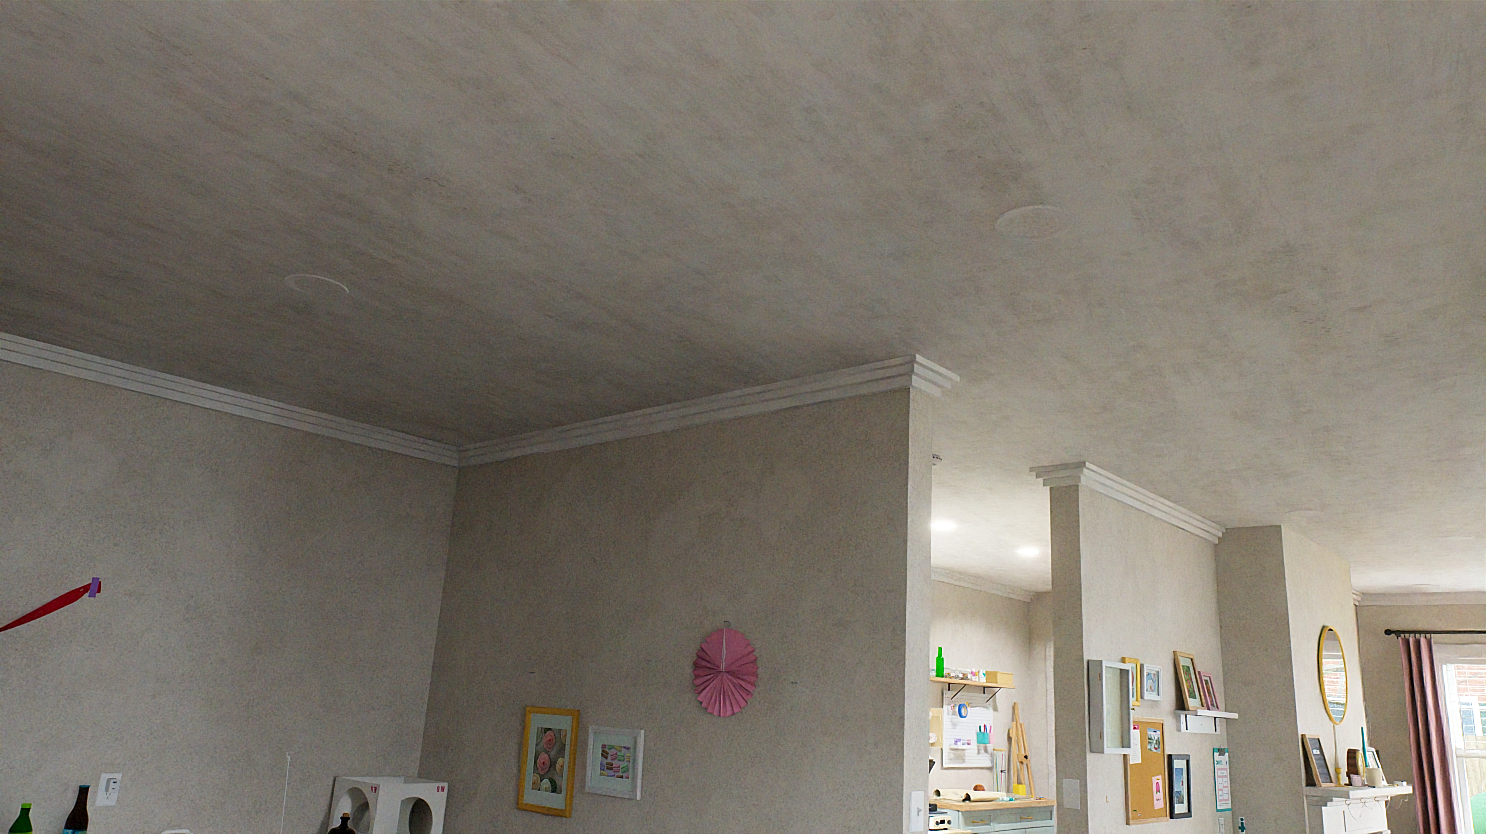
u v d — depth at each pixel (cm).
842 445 358.4
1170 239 249.8
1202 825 524.4
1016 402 384.1
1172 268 265.3
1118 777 458.8
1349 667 645.2
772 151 220.8
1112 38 178.2
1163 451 439.5
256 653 428.9
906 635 323.9
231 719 418.1
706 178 233.8
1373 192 223.0
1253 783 554.3
